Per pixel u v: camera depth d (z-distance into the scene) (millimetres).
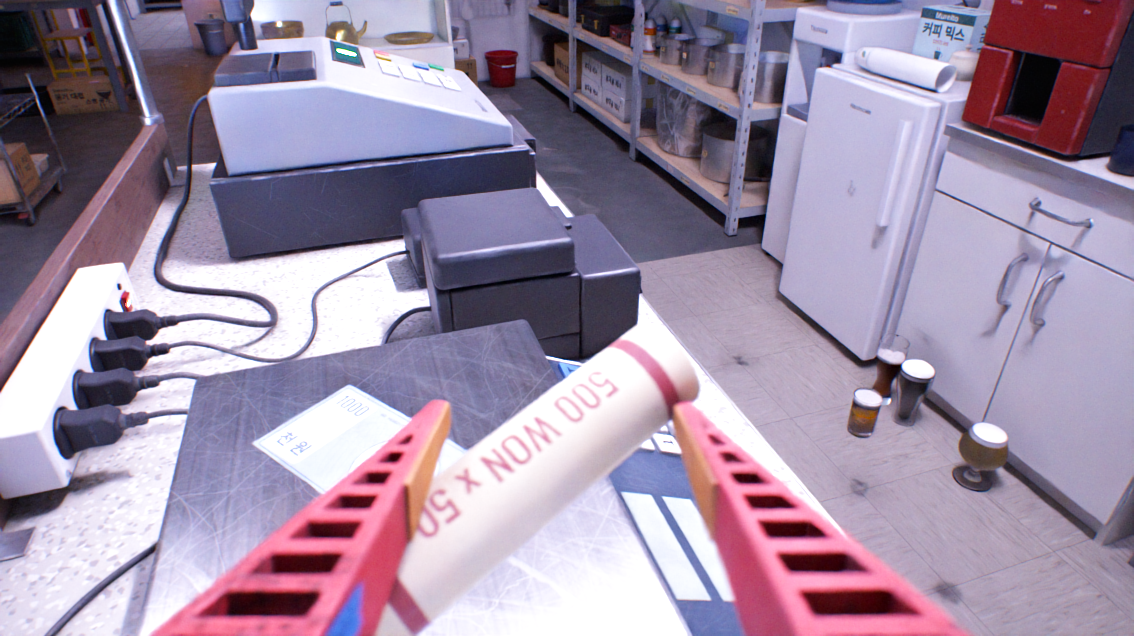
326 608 95
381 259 807
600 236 698
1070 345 1561
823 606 102
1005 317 1711
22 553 471
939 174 1831
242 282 810
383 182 864
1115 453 1503
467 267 585
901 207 1905
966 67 1926
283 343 697
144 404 614
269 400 426
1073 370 1564
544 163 3934
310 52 885
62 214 3343
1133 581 1513
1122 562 1556
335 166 849
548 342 647
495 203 674
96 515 503
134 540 483
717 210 3324
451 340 483
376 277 818
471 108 906
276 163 824
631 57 3754
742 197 3121
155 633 90
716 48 3217
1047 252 1581
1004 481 1774
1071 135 1474
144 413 526
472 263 585
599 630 291
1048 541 1608
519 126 1070
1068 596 1482
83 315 607
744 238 3049
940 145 1836
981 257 1749
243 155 809
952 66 1822
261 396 430
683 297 2603
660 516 395
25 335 567
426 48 3174
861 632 91
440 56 3209
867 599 102
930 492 1743
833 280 2235
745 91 2746
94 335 596
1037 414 1670
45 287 620
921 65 1862
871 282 2066
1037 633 1408
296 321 733
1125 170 1425
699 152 3602
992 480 1777
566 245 603
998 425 1784
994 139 1652
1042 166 1537
